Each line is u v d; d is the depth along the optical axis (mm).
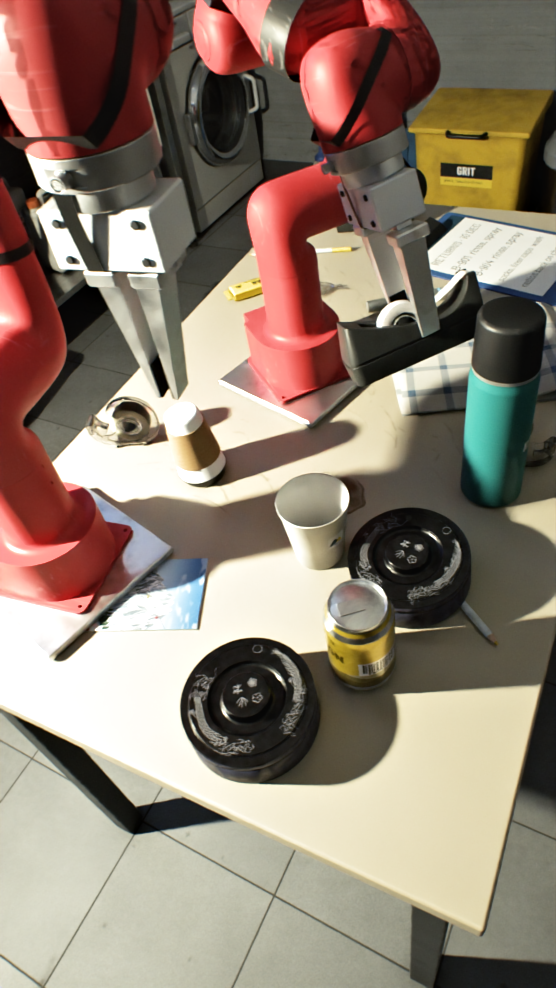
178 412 828
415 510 747
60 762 1028
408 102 591
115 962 1158
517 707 631
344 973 1106
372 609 595
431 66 575
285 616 733
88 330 2606
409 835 567
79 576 752
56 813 1348
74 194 382
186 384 534
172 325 481
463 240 1236
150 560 796
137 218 397
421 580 690
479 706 636
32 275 633
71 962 1166
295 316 906
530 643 674
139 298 457
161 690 691
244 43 717
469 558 693
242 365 1040
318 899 1185
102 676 711
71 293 2395
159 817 1317
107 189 381
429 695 650
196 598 762
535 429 880
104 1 333
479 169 2473
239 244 2938
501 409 685
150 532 828
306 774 614
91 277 451
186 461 848
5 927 1217
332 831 577
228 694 625
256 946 1148
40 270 640
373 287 1170
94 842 1300
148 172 391
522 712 627
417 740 622
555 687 1395
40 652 741
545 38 2439
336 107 568
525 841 1206
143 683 699
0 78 346
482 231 1250
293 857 1237
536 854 1189
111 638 742
